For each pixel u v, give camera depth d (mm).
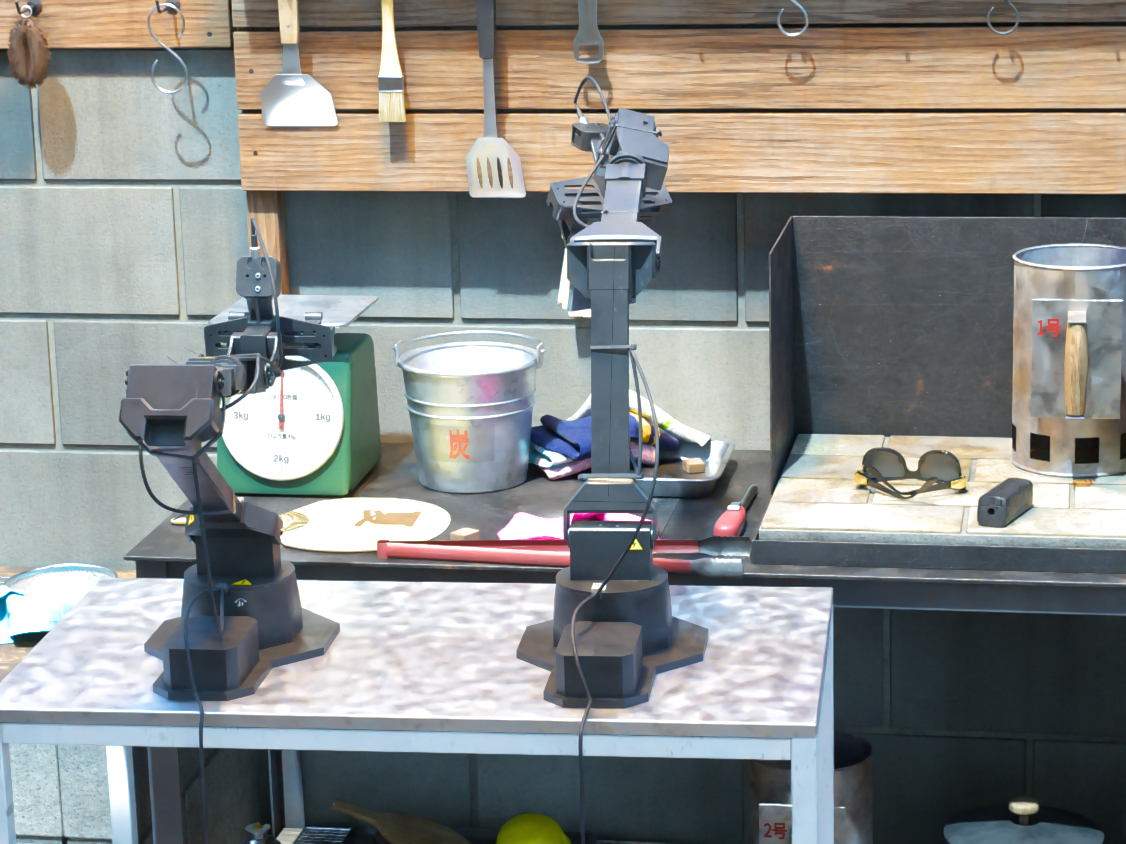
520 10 3790
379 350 4020
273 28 3899
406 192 3958
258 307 3246
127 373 2910
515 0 3788
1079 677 3957
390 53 3800
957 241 3758
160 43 3907
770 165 3782
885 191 3764
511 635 3190
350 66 3849
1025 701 3979
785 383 3735
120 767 3477
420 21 3817
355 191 3970
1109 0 3654
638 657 3003
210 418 2866
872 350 3813
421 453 3777
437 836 3938
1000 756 4005
